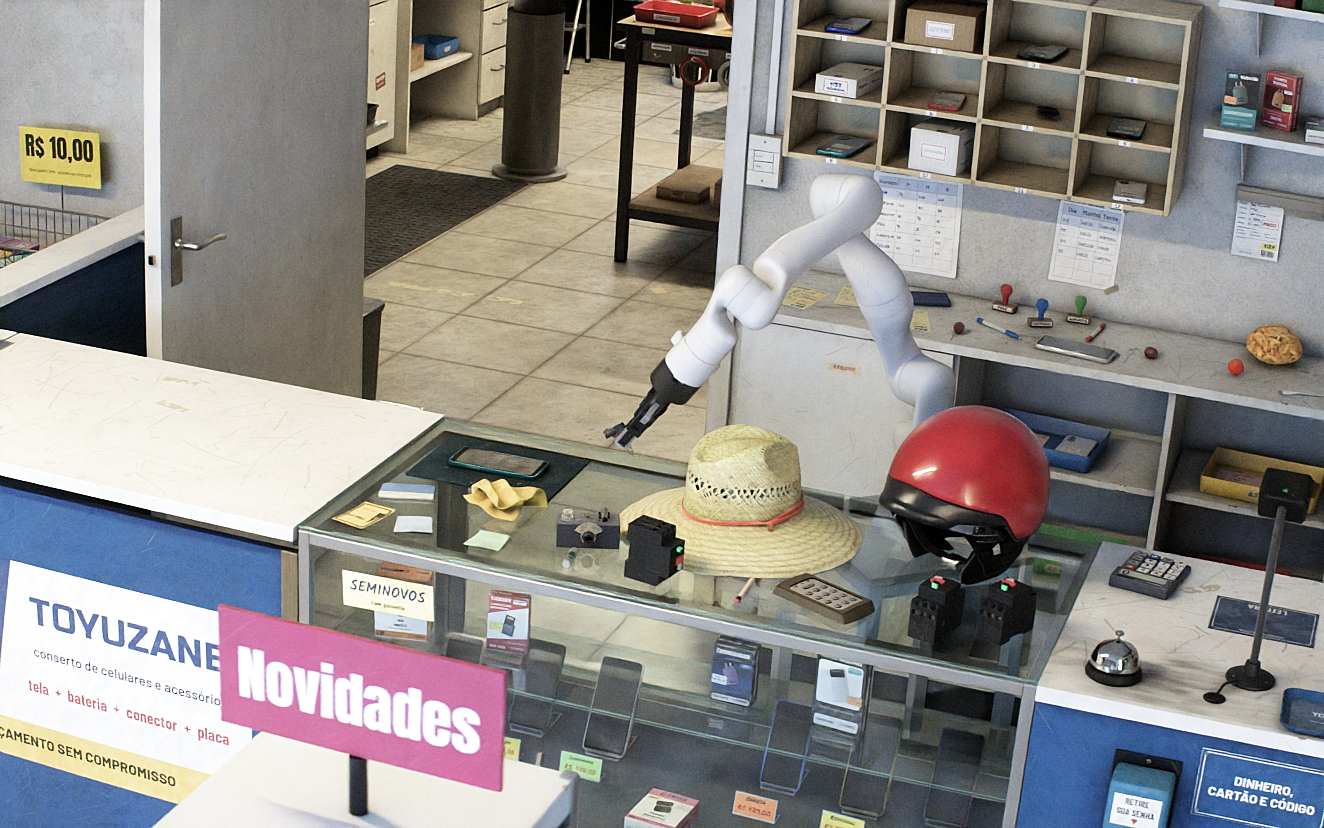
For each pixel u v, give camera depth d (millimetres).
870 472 4907
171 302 4707
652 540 3381
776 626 3318
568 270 8102
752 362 4920
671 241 8530
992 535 3407
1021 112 4765
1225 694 3162
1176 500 4719
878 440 4876
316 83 5173
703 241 8557
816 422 4914
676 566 3402
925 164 4771
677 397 3562
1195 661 3259
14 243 5787
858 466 4913
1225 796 3124
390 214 8646
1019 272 5011
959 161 4754
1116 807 3109
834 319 4843
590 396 6892
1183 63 4488
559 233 8543
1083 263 4949
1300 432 4885
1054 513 5158
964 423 3413
